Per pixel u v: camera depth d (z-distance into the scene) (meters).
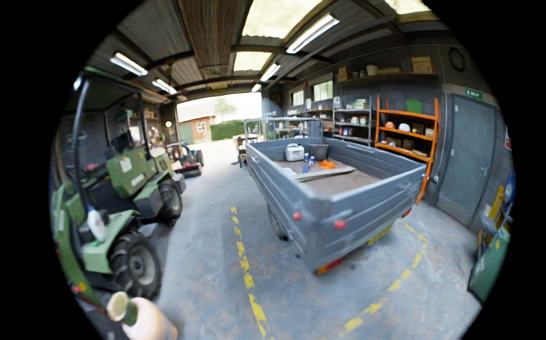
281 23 1.450
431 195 1.599
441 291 0.441
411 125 1.710
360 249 1.178
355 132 3.145
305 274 1.020
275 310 0.747
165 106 4.484
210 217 1.767
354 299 0.745
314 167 1.740
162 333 0.293
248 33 1.735
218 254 1.215
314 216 0.453
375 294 0.730
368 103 2.472
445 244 0.845
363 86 2.389
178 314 0.588
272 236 1.453
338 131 3.695
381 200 0.574
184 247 1.248
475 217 0.672
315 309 0.733
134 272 0.565
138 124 2.894
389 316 0.522
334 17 0.843
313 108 4.499
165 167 1.816
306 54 2.573
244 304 0.782
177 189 1.827
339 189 1.175
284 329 0.612
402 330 0.370
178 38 1.124
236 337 0.537
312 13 1.031
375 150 1.323
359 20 0.982
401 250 1.036
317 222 0.442
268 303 0.799
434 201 1.534
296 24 1.492
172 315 0.560
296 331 0.594
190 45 1.444
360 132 2.993
